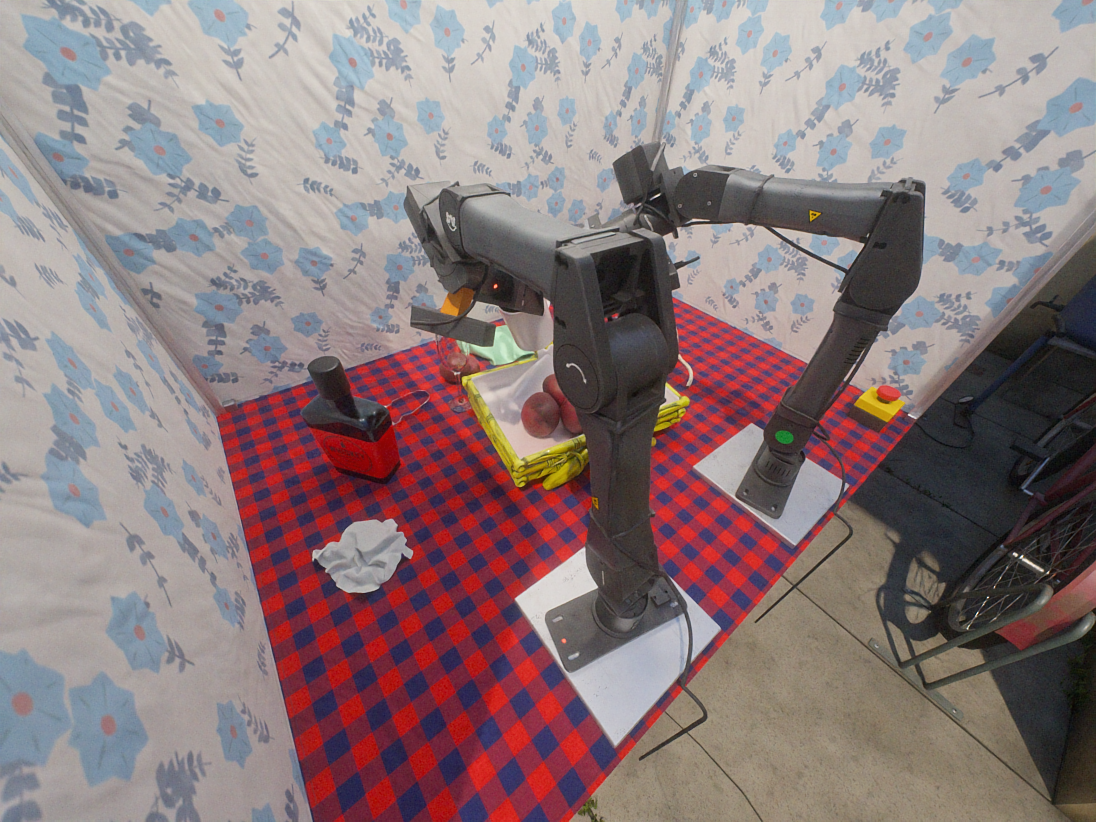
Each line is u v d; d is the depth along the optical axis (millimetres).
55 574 239
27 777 173
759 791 1032
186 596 366
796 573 1478
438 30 676
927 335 810
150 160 560
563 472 672
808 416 589
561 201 1025
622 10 847
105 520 308
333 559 573
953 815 1015
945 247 739
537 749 435
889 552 1559
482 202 372
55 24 458
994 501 1769
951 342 785
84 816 188
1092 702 1170
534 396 713
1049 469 1593
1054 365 2121
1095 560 897
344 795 402
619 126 1006
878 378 909
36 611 215
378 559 566
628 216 588
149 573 329
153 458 438
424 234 467
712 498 693
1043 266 645
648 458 365
